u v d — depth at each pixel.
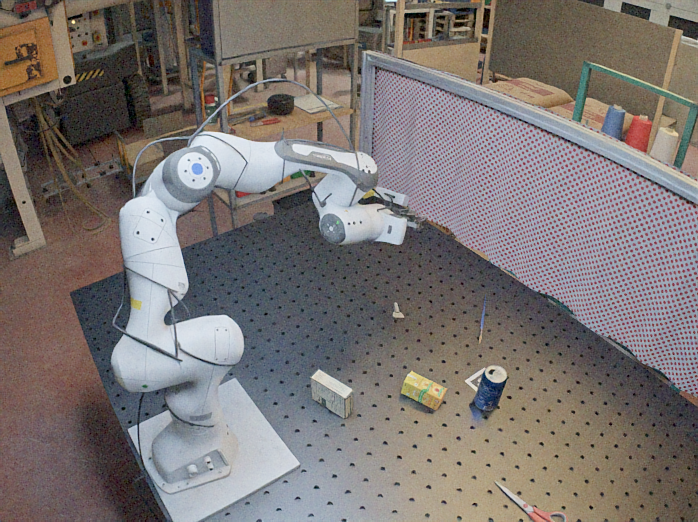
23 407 2.070
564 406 1.188
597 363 1.305
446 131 1.678
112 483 1.806
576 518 0.927
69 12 3.165
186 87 5.262
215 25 2.010
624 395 1.203
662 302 1.189
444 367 1.310
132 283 0.832
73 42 3.638
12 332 2.482
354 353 1.351
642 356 1.290
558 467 1.041
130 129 4.972
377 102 1.928
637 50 2.759
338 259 1.702
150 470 1.008
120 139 3.596
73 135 4.297
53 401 2.122
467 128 1.582
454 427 1.151
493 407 1.174
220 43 2.073
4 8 2.246
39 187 3.935
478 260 1.714
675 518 0.890
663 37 2.563
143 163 3.670
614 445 1.082
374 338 1.399
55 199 3.744
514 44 3.573
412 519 0.956
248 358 1.329
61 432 1.983
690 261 1.074
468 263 1.692
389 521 0.954
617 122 1.487
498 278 1.625
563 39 3.201
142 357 0.808
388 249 1.753
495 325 1.442
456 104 1.589
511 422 1.156
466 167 1.650
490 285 1.595
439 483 1.027
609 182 1.218
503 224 1.590
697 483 0.954
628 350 1.399
